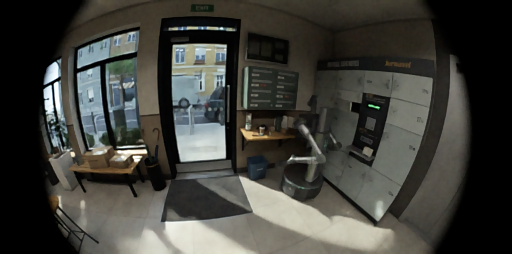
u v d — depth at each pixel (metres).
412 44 0.711
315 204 1.530
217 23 1.437
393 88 0.882
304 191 1.518
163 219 1.129
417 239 0.562
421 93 0.603
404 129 0.828
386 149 1.019
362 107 1.292
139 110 1.379
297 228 1.206
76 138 1.001
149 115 1.451
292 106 1.776
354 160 1.431
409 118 0.759
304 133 1.318
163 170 1.740
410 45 0.742
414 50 0.716
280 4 1.336
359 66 1.227
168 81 1.525
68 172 0.799
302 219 1.319
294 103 1.772
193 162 2.014
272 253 0.943
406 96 0.761
